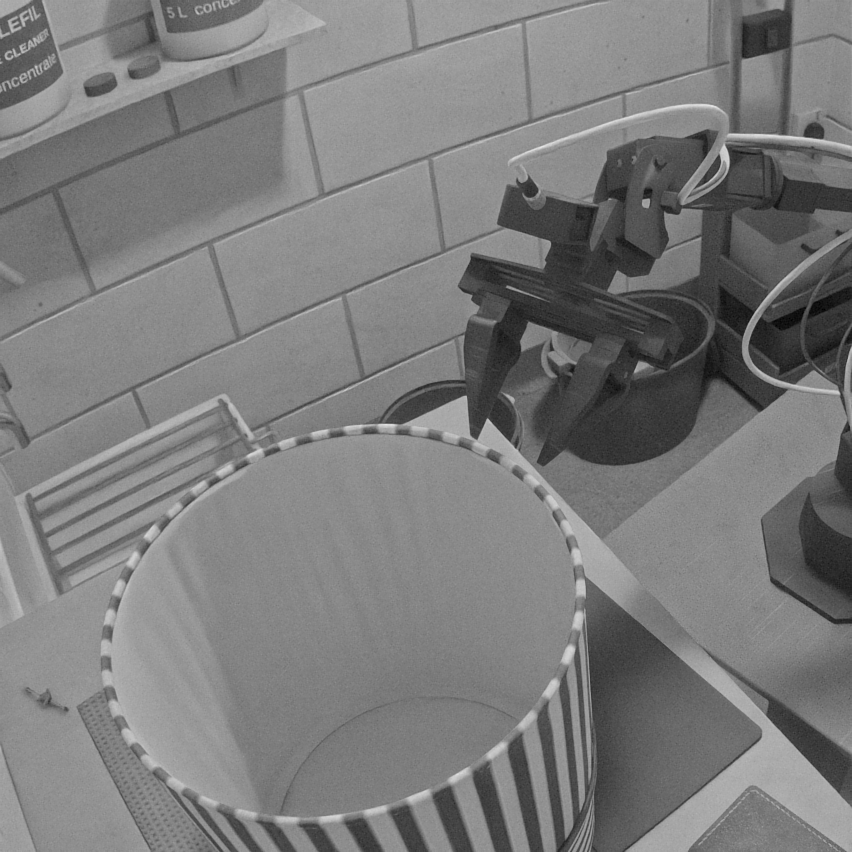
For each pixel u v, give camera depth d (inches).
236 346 76.61
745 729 33.68
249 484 26.14
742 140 27.17
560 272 26.16
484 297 27.61
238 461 25.64
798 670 41.55
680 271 100.39
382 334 84.44
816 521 42.81
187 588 25.91
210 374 76.74
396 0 65.58
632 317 27.13
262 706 30.63
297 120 67.48
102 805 32.14
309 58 64.85
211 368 76.45
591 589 37.53
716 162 27.41
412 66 69.86
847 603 43.19
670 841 31.37
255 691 30.11
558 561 25.15
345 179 72.96
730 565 45.10
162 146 62.69
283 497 27.06
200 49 53.93
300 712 32.50
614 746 33.40
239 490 26.03
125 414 74.14
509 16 71.49
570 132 81.97
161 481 70.84
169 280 69.51
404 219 78.37
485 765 20.14
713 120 89.83
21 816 31.17
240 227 70.33
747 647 42.34
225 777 28.66
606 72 79.89
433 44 69.74
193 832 31.47
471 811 21.03
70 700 34.84
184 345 73.69
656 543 45.98
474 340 26.99
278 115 66.36
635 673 35.19
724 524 46.61
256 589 28.35
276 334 78.17
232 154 66.22
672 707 34.30
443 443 26.09
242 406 80.50
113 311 68.22
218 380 77.54
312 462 26.67
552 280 26.56
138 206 64.40
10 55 46.84
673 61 82.85
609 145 85.18
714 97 88.07
